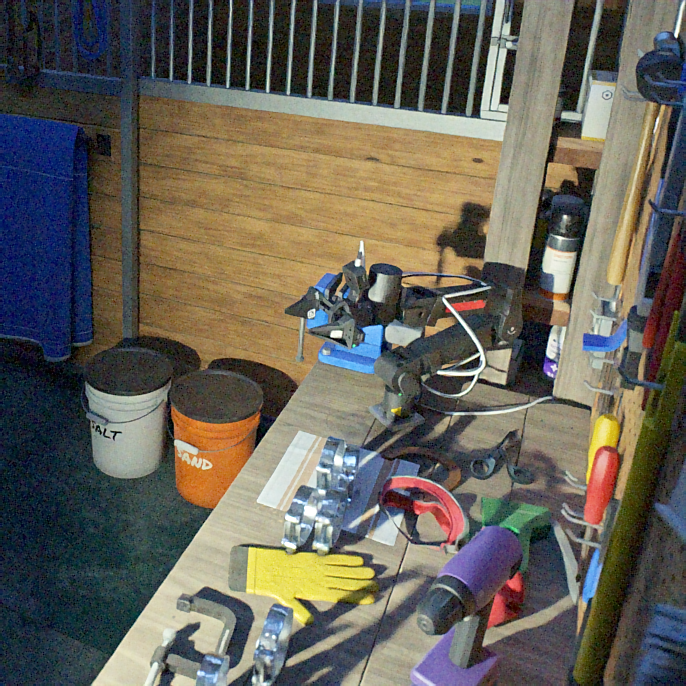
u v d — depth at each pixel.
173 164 3.064
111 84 2.985
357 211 2.802
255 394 2.776
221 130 2.931
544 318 1.814
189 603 1.217
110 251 3.233
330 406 1.751
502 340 1.725
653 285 0.863
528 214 1.722
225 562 1.324
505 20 2.378
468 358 1.686
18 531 2.658
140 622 1.209
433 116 2.581
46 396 3.397
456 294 1.609
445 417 1.722
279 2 6.459
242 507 1.448
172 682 1.115
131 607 2.378
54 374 3.558
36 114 3.182
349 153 2.749
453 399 1.787
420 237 2.733
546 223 2.047
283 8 6.460
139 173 3.141
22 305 3.317
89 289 3.286
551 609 1.247
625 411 1.049
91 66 3.015
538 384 1.965
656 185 1.201
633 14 1.524
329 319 1.551
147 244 3.229
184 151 3.026
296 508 1.324
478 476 1.530
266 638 1.086
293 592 1.261
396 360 1.648
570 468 1.570
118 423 2.788
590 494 1.001
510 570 1.012
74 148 3.069
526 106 1.657
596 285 1.707
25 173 3.085
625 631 0.732
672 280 0.737
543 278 1.794
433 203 2.678
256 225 2.991
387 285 1.543
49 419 3.245
